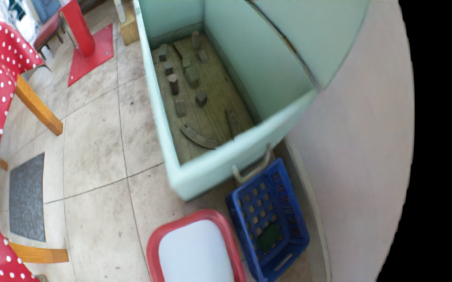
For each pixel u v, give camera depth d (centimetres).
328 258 23.1
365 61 12.2
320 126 32.2
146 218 53.3
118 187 59.2
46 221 48.7
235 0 47.9
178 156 58.5
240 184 56.3
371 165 11.7
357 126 17.5
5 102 24.8
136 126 71.5
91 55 99.9
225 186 56.7
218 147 58.7
